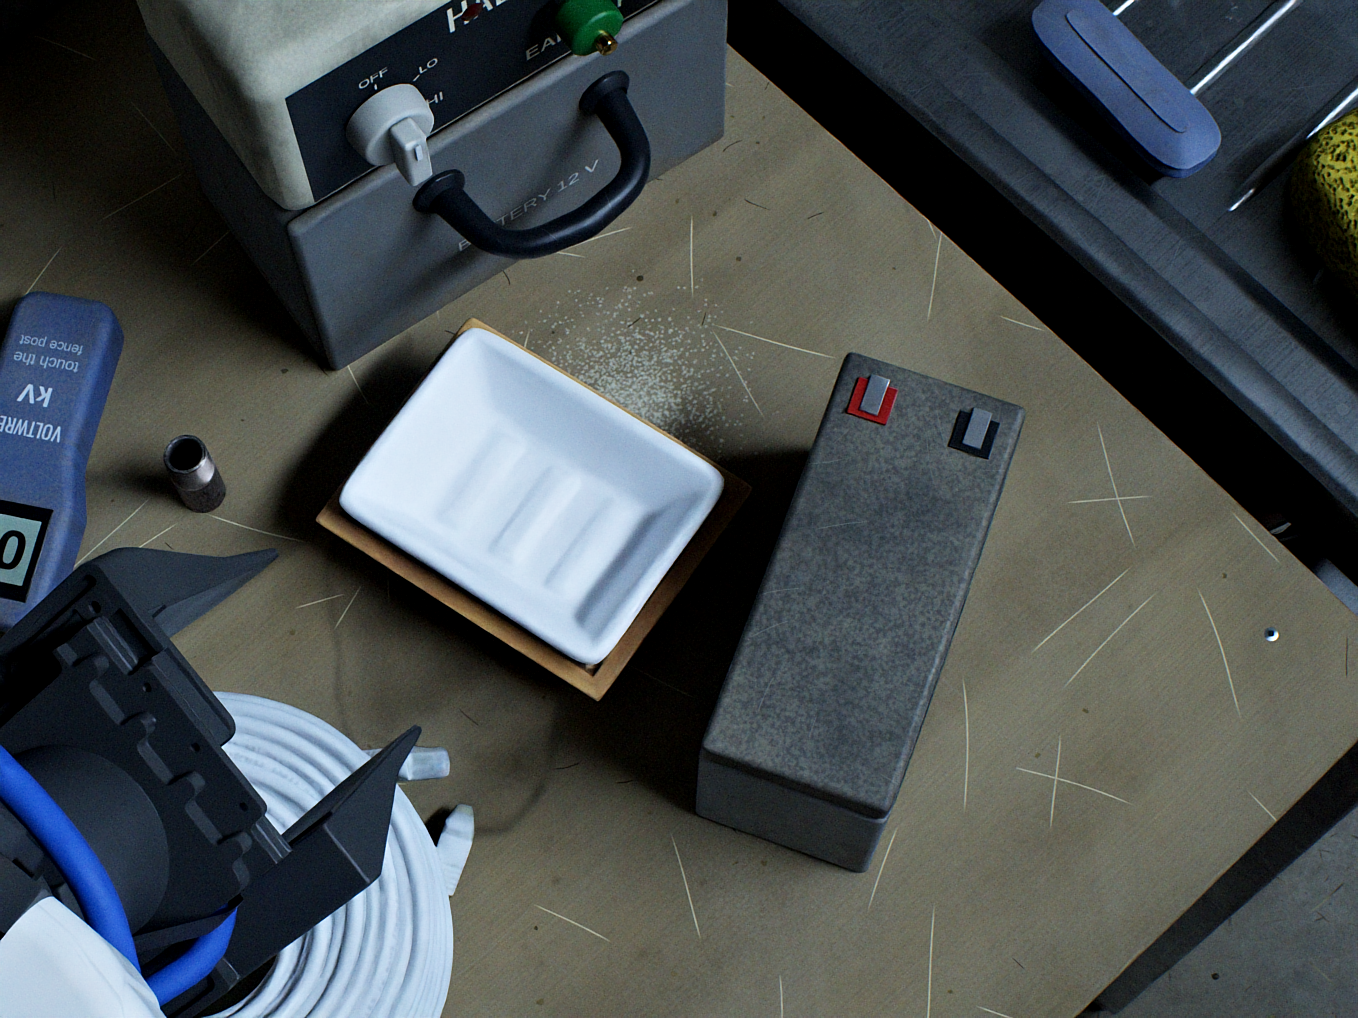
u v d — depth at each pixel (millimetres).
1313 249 874
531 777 877
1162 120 876
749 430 907
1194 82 909
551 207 913
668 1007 843
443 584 867
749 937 846
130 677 634
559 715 883
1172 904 827
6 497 914
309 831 654
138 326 959
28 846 515
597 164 903
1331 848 1672
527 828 871
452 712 889
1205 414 890
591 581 873
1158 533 871
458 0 752
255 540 922
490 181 869
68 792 616
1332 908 1659
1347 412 854
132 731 632
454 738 886
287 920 656
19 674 662
